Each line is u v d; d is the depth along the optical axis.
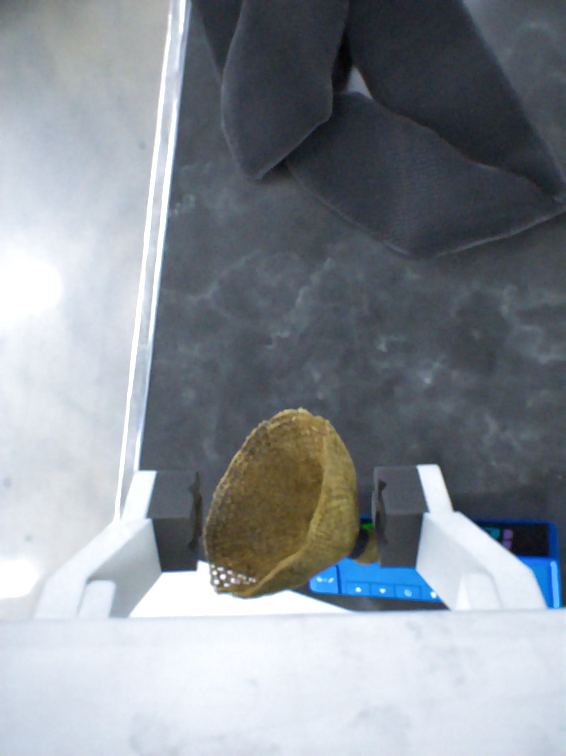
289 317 0.435
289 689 0.096
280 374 0.441
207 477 0.470
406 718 0.093
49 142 1.594
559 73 0.361
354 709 0.094
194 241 0.456
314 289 0.426
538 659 0.100
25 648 0.103
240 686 0.097
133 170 1.512
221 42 0.426
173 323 0.469
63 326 1.629
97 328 1.591
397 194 0.388
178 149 0.454
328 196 0.408
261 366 0.446
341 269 0.418
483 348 0.390
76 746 0.090
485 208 0.355
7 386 1.717
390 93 0.388
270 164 0.411
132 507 0.141
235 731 0.092
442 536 0.134
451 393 0.399
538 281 0.375
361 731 0.091
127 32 1.484
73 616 0.117
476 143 0.373
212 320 0.457
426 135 0.368
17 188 1.644
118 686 0.097
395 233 0.389
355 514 0.148
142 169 1.502
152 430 0.484
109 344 1.582
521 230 0.365
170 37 0.447
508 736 0.090
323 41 0.389
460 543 0.130
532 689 0.096
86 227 1.576
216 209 0.447
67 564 0.127
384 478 0.148
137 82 1.486
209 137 0.444
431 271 0.397
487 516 0.398
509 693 0.095
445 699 0.095
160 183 0.460
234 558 0.153
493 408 0.391
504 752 0.089
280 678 0.098
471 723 0.092
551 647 0.101
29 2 1.578
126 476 0.495
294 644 0.103
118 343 1.572
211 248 0.452
